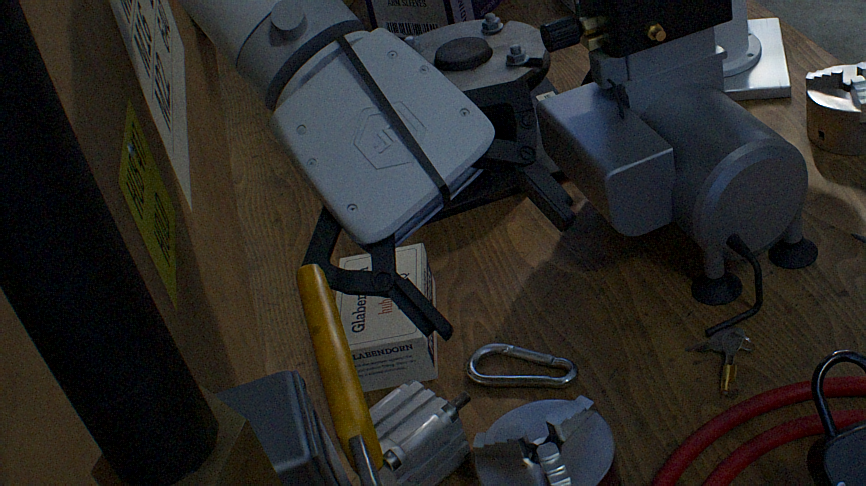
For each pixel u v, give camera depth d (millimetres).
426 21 1347
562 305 894
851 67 1094
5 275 163
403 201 533
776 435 729
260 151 1168
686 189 844
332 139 535
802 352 819
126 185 432
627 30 865
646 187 846
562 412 692
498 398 804
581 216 1003
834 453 615
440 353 853
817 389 636
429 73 558
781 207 874
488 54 1075
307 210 1054
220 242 698
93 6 476
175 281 477
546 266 942
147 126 541
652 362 825
